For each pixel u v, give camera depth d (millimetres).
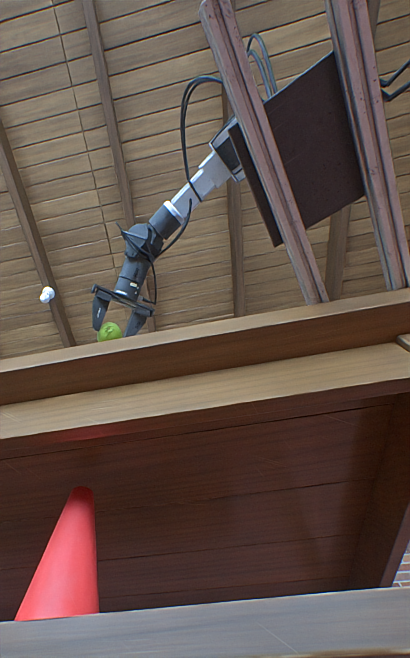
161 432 477
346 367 373
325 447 488
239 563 655
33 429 395
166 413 371
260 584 698
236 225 2043
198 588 709
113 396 418
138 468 516
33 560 660
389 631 173
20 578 698
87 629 203
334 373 369
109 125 1789
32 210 2142
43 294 2183
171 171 2018
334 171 352
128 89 1816
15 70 1784
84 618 209
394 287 399
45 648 200
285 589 707
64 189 2076
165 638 191
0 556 654
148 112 1866
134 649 190
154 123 1892
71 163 2001
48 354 439
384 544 524
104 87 1707
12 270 2348
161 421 376
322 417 458
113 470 519
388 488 488
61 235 2220
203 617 195
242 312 2343
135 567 668
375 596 186
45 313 2517
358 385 347
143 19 1676
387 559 522
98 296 768
